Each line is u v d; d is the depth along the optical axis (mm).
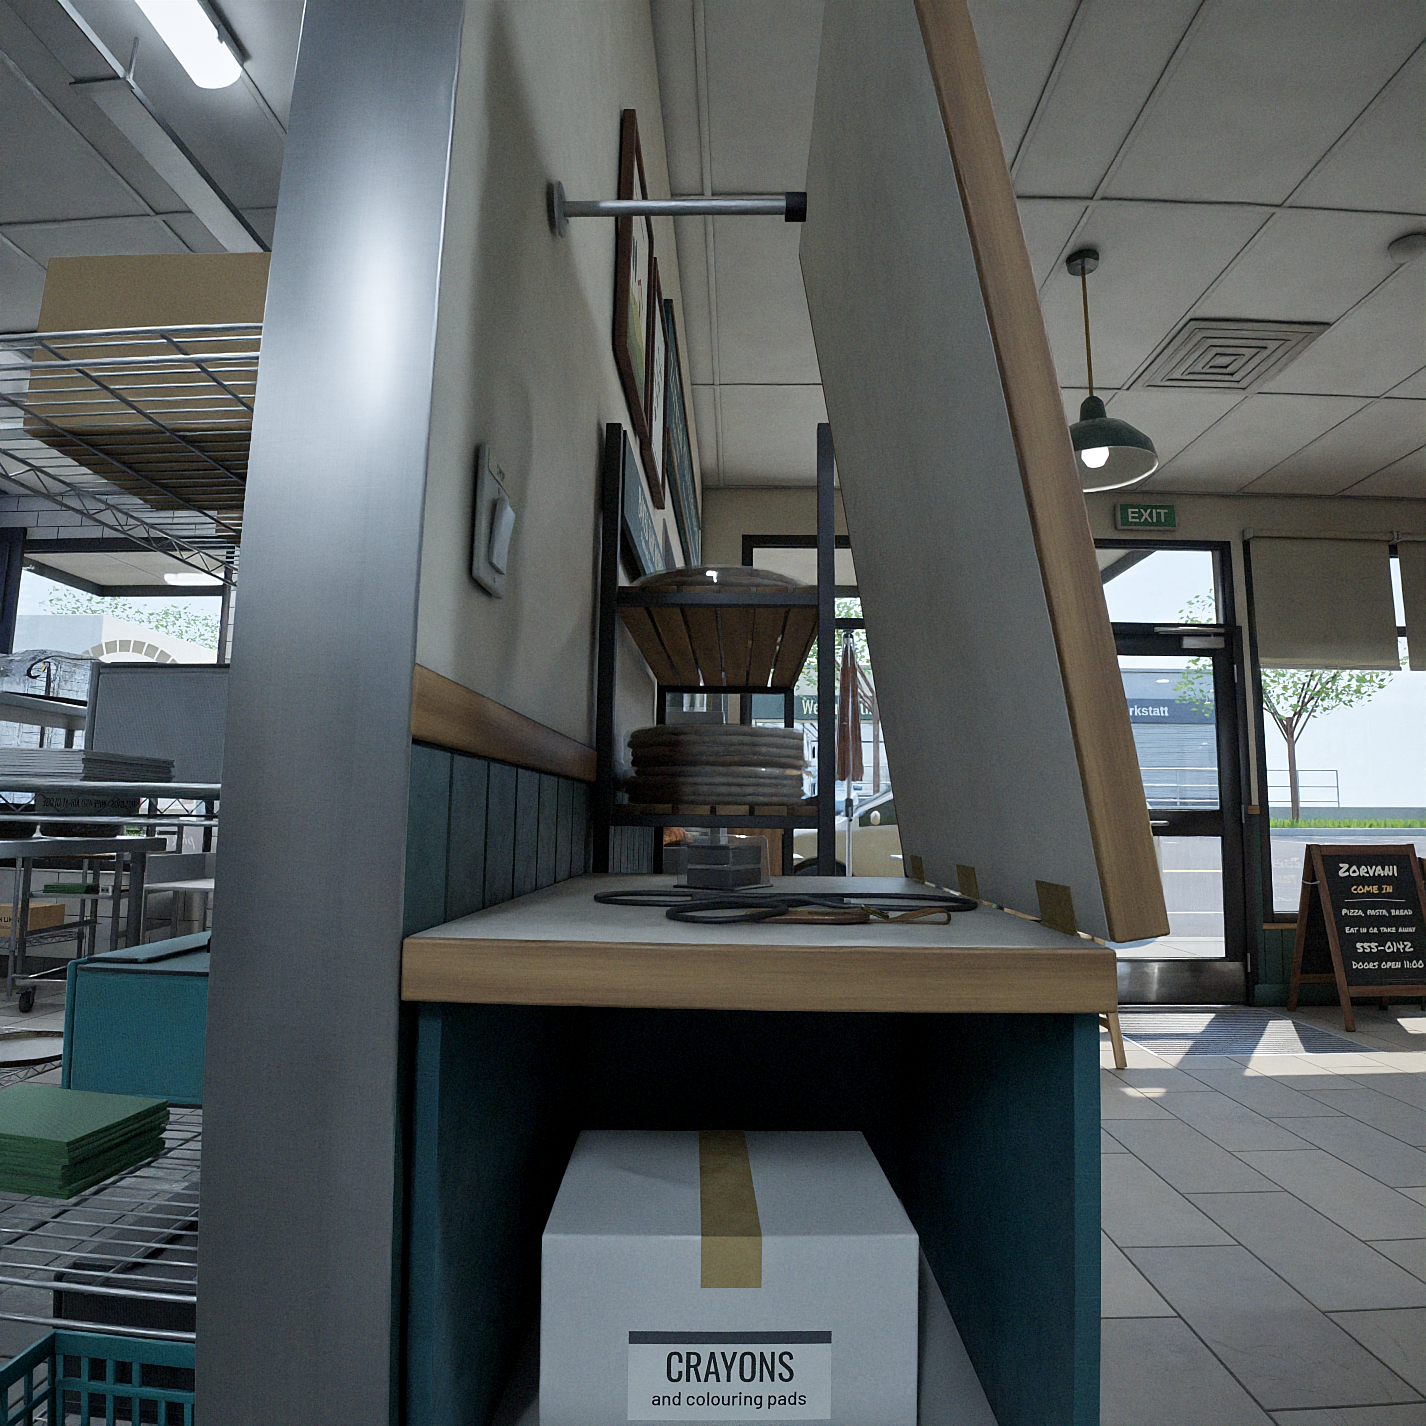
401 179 612
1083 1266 542
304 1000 545
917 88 660
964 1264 805
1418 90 2090
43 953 4773
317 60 627
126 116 2105
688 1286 664
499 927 614
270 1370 518
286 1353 519
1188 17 1942
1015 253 593
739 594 1331
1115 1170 2418
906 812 1158
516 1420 682
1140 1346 1568
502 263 787
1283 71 2073
